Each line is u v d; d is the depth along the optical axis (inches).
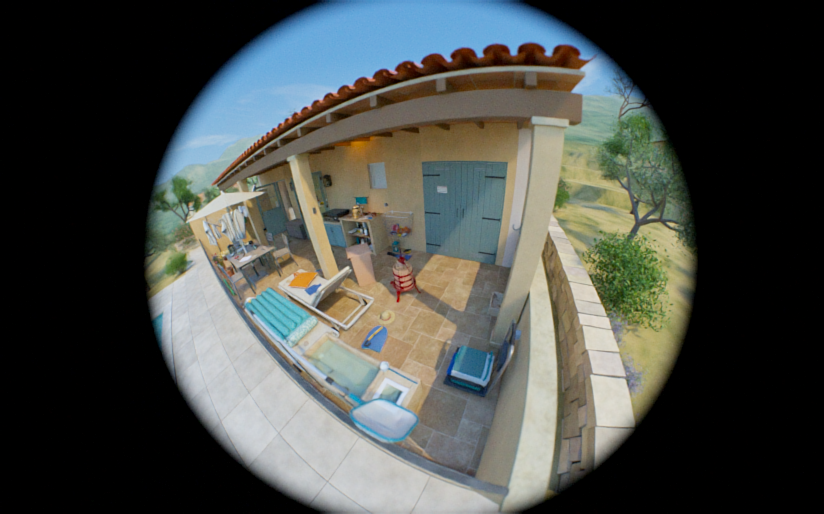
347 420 28.73
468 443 46.64
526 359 42.58
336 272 122.78
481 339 86.72
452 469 39.19
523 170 103.32
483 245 141.23
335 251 184.58
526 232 51.10
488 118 42.80
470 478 18.73
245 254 128.36
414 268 148.32
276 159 88.12
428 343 87.44
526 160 99.42
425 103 45.34
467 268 143.67
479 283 126.34
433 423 54.38
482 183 118.73
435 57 32.93
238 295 122.44
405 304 113.09
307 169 87.27
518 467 18.78
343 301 117.38
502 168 107.90
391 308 110.55
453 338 88.97
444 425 53.41
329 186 178.16
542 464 18.01
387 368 50.94
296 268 158.41
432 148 122.01
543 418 25.62
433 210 145.78
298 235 223.10
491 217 127.66
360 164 154.65
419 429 52.62
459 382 61.57
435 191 136.96
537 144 38.39
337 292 125.88
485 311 103.16
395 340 89.92
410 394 45.34
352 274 145.41
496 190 116.79
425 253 169.09
